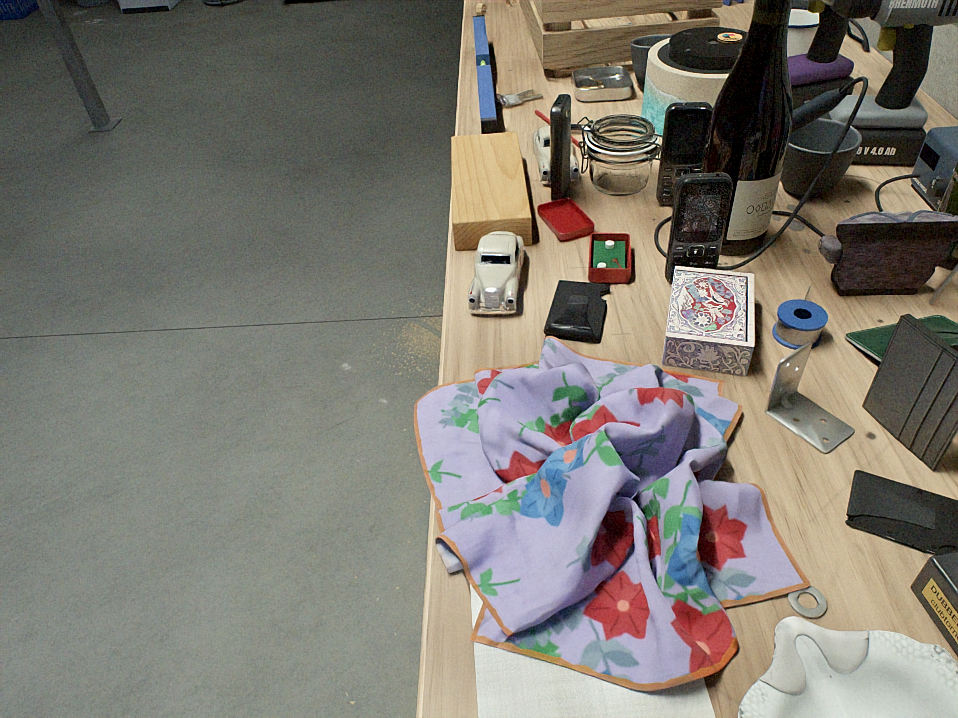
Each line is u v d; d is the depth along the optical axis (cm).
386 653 139.2
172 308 228.1
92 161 312.7
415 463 174.2
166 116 344.9
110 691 137.1
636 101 108.3
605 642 45.8
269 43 416.0
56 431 190.3
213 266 244.7
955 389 50.3
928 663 38.1
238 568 155.5
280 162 300.5
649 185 89.3
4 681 139.9
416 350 205.4
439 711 43.7
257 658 140.1
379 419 186.0
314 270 239.0
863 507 51.8
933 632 45.4
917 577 46.5
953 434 51.6
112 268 247.8
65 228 270.5
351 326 215.5
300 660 139.2
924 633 45.3
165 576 155.1
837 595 47.6
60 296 237.1
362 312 220.3
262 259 246.0
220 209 273.9
